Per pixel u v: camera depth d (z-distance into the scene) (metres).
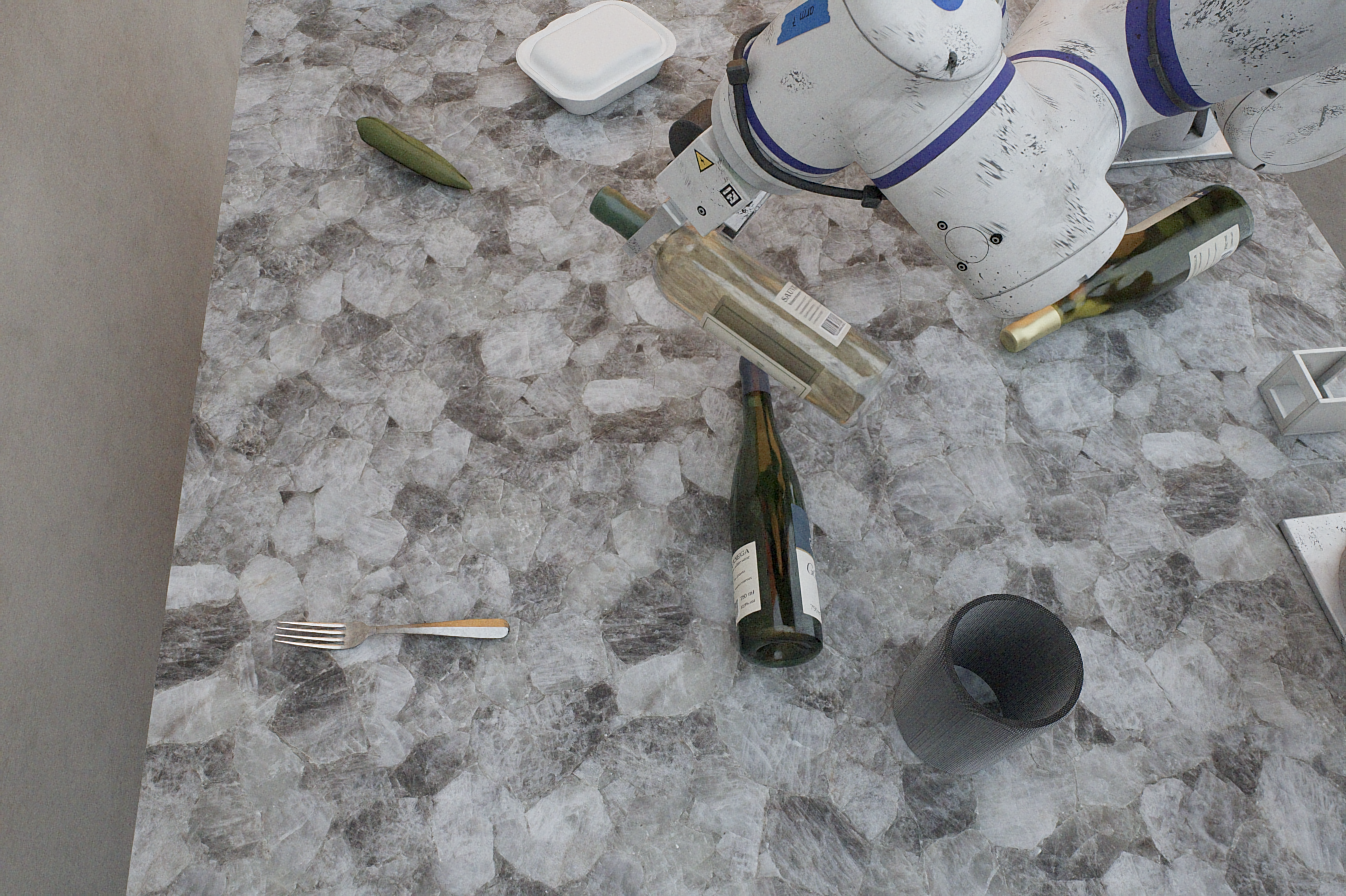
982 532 0.894
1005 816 0.764
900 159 0.526
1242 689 0.821
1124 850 0.752
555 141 1.157
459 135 1.160
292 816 0.754
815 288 1.044
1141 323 1.027
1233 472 0.933
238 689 0.806
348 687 0.808
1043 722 0.644
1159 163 1.152
